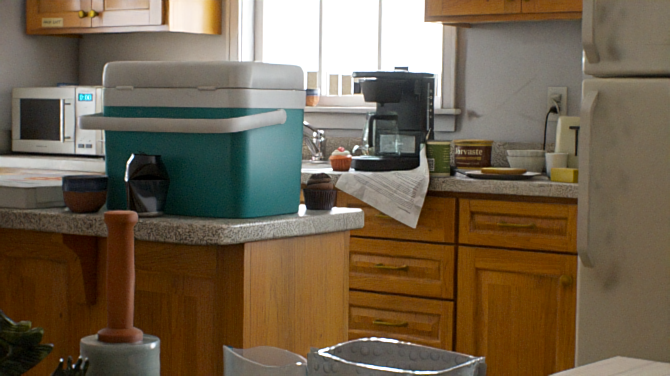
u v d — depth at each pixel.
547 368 3.840
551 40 4.449
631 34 3.470
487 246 3.954
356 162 4.360
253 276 2.426
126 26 5.131
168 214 2.509
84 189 2.500
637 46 3.461
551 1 4.087
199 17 5.142
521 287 3.874
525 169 4.000
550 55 4.453
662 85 3.427
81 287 2.593
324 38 5.089
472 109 4.630
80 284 2.592
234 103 2.410
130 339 1.398
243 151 2.423
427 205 4.043
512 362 3.900
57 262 2.687
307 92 5.004
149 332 2.542
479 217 3.949
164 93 2.488
